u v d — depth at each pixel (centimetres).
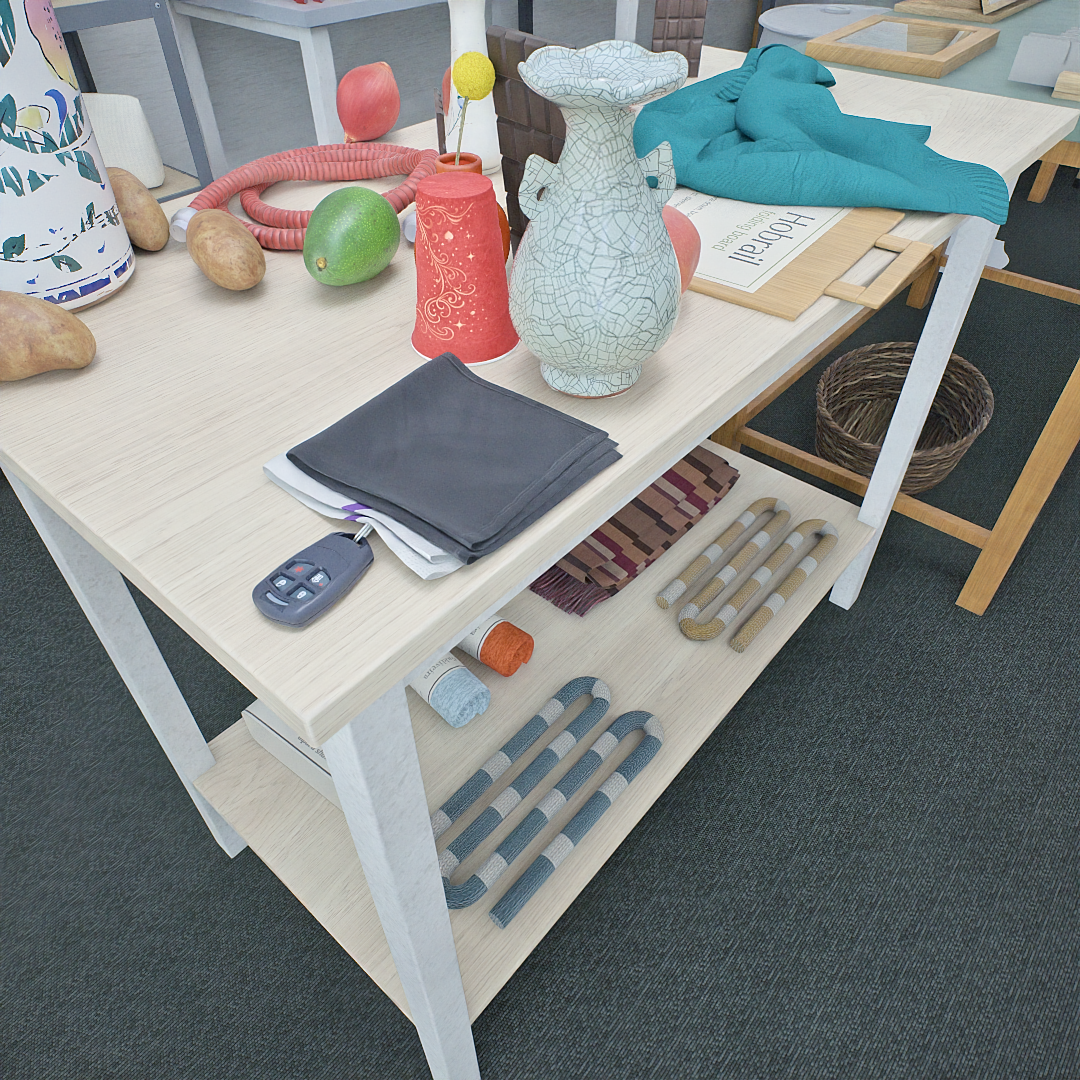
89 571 82.2
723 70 116.4
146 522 43.9
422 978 69.0
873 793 130.1
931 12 154.3
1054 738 137.6
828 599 161.7
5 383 54.5
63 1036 104.9
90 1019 106.4
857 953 112.1
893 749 136.1
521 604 131.5
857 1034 104.8
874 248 70.3
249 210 74.4
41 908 117.1
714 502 148.2
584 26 334.1
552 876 98.3
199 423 50.9
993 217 78.7
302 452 45.5
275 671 36.4
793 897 117.9
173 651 152.4
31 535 176.6
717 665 122.1
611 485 46.9
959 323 118.9
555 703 114.0
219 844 123.6
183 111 178.6
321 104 186.3
